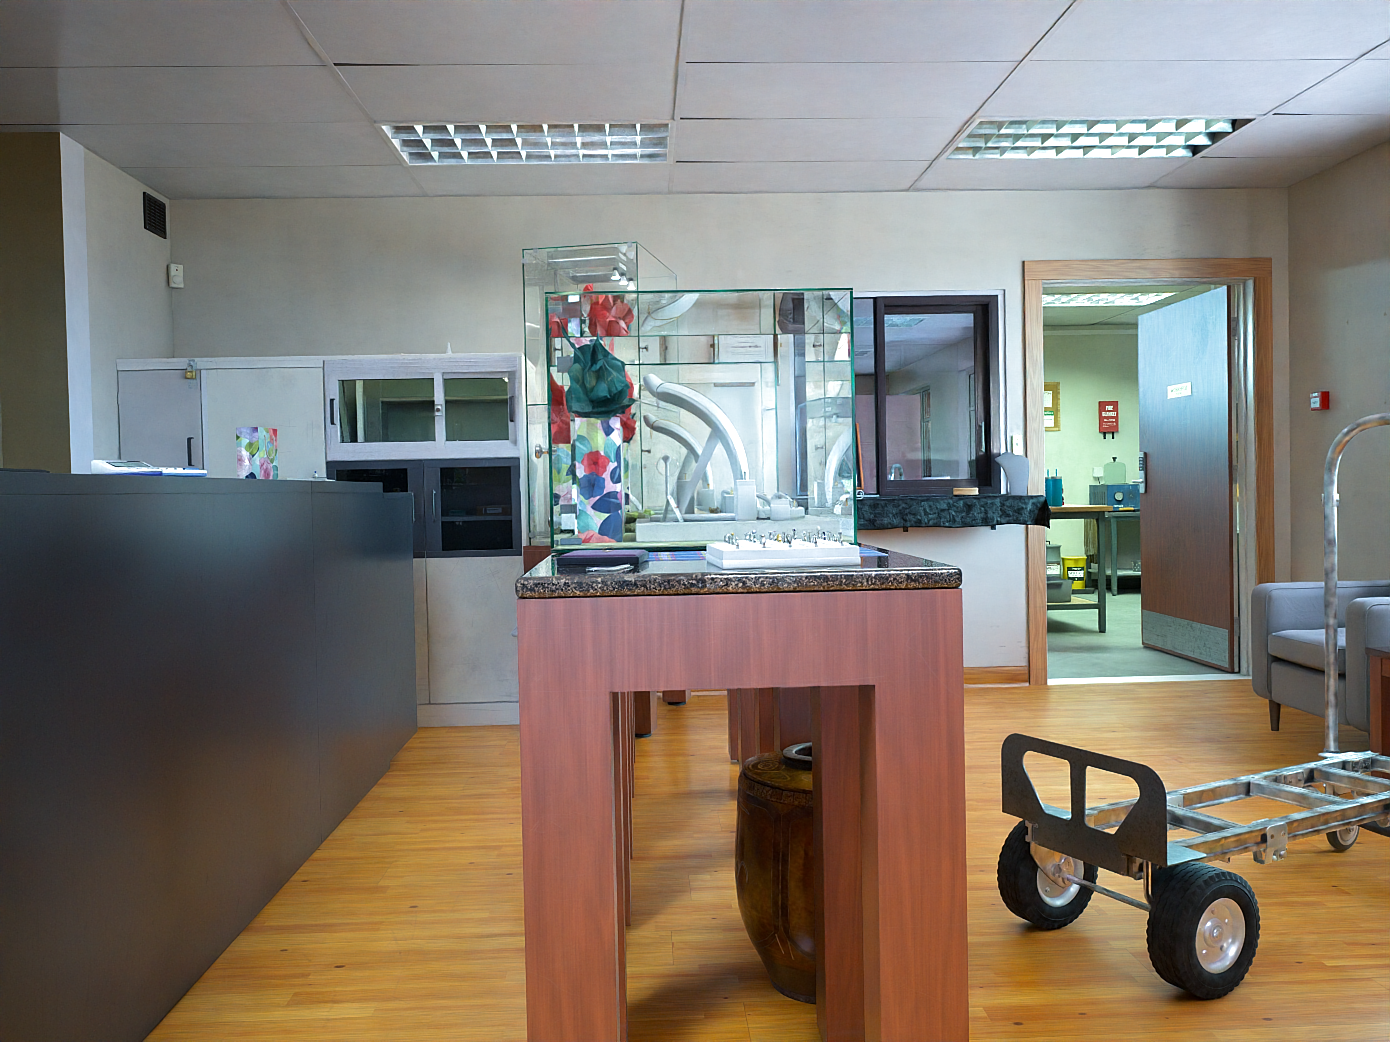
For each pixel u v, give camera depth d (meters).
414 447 5.052
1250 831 2.446
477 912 2.818
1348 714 4.033
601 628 1.519
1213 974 2.249
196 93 4.142
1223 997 2.272
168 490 2.346
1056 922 2.625
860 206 5.729
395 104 4.308
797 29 3.676
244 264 5.613
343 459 5.035
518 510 5.074
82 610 1.978
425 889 2.990
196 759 2.462
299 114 4.396
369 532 4.060
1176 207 5.794
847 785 2.028
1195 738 4.542
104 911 2.033
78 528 1.970
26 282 4.541
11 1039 1.731
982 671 5.792
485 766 4.323
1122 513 10.190
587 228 5.677
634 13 3.529
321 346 5.637
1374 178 5.130
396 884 3.033
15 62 3.820
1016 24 3.675
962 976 1.549
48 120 4.404
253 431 3.193
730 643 1.526
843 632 1.532
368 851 3.319
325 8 3.451
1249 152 5.177
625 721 2.646
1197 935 2.230
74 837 1.933
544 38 3.706
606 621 1.519
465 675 5.081
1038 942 2.563
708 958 2.513
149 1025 2.205
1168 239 5.796
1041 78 4.175
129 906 2.131
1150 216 5.790
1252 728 4.702
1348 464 5.364
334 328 5.638
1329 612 3.110
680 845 3.315
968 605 5.797
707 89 4.217
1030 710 5.168
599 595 1.518
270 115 4.398
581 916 1.526
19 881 1.762
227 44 3.702
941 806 1.543
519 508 5.074
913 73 4.092
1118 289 8.821
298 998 2.355
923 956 1.546
